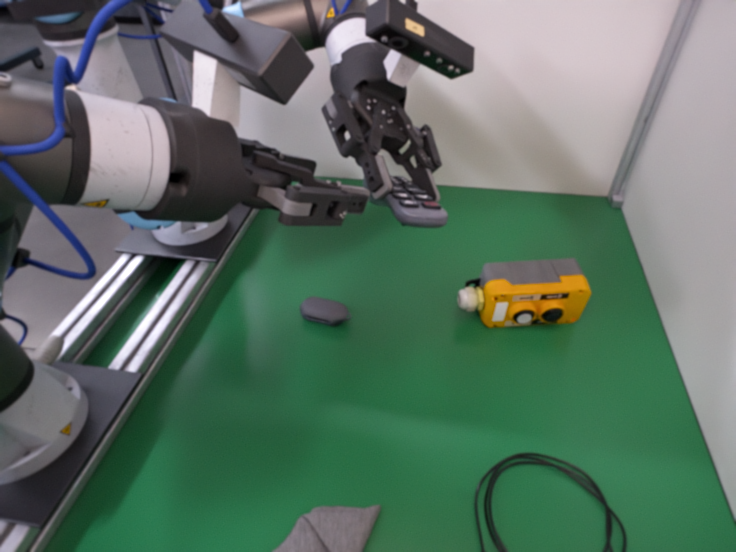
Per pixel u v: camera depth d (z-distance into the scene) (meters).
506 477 0.528
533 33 0.765
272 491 0.524
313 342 0.680
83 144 0.238
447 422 0.580
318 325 0.703
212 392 0.622
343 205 0.340
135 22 4.809
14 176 0.216
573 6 0.731
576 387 0.612
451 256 0.812
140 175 0.262
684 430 0.565
